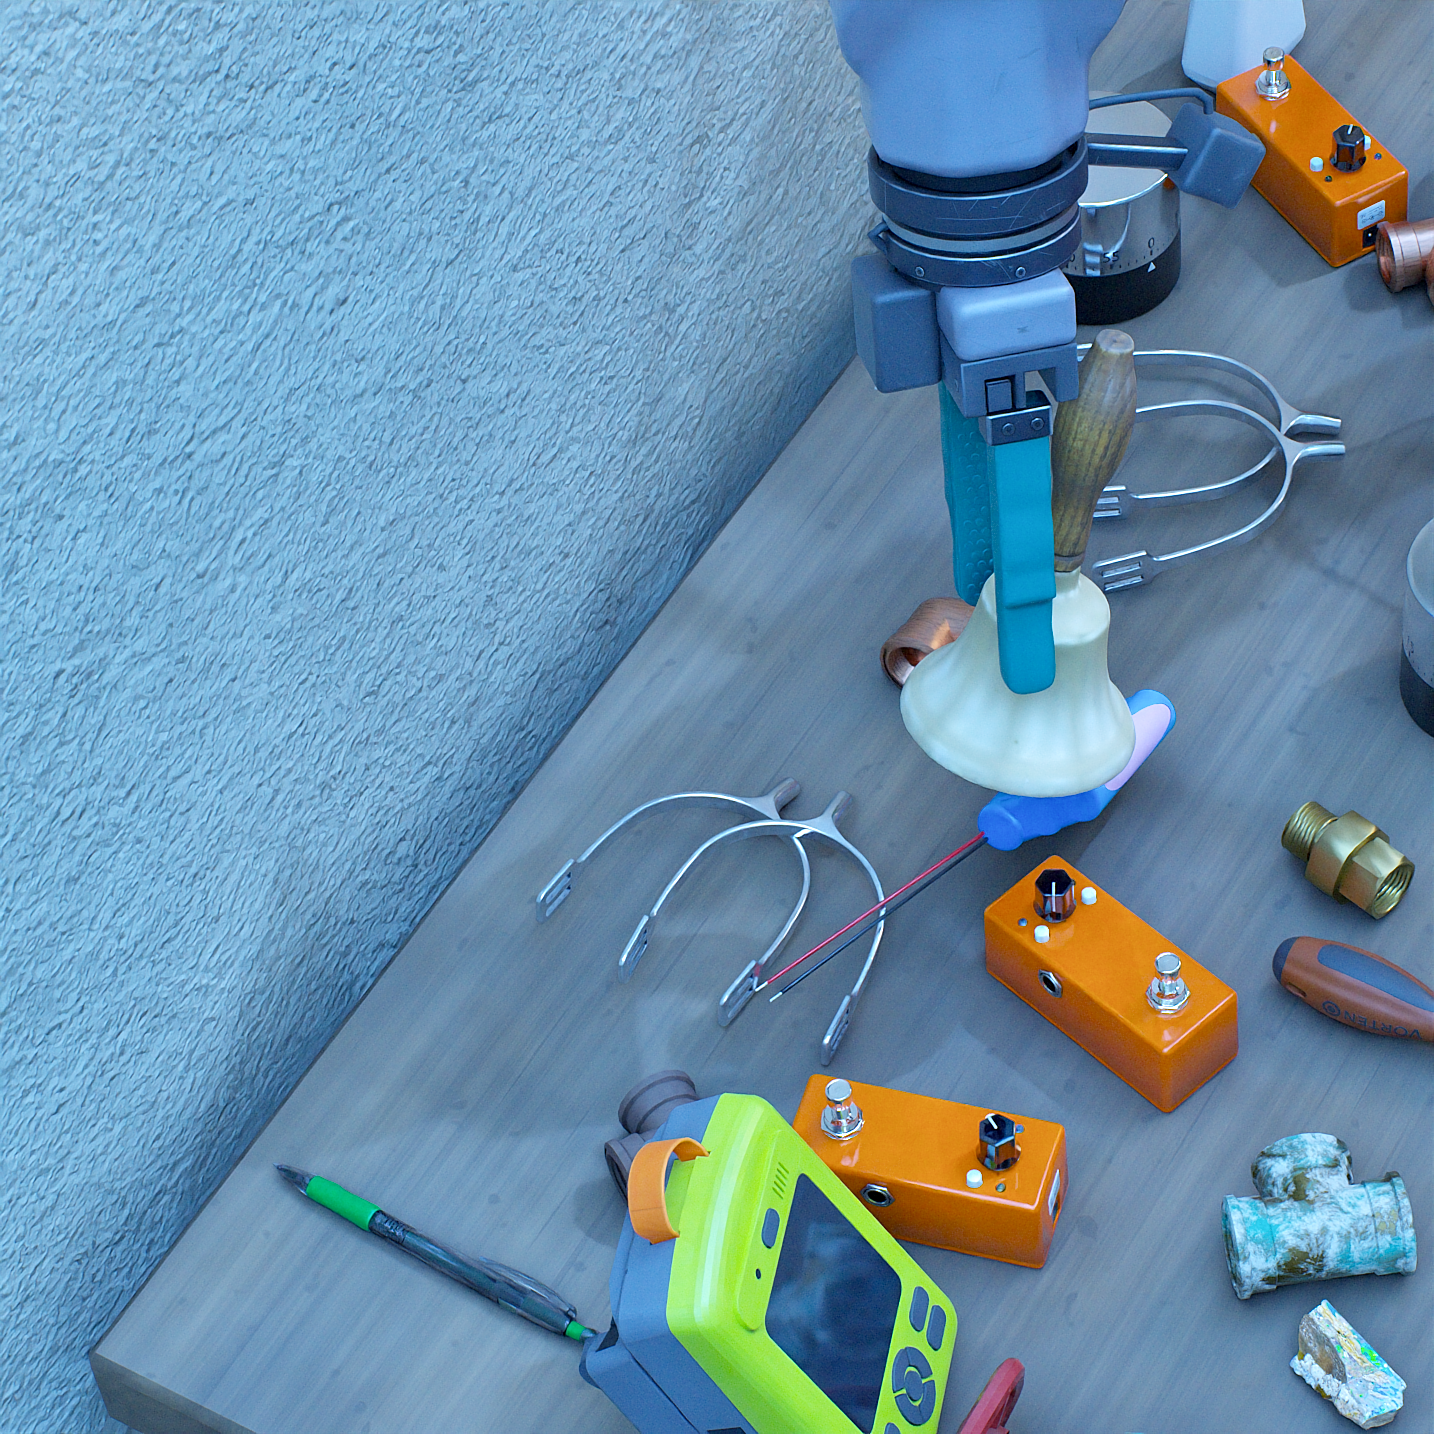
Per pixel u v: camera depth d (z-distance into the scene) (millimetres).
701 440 1666
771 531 1652
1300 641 1589
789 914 1524
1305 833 1499
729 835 1524
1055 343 1305
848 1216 1338
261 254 1327
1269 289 1717
